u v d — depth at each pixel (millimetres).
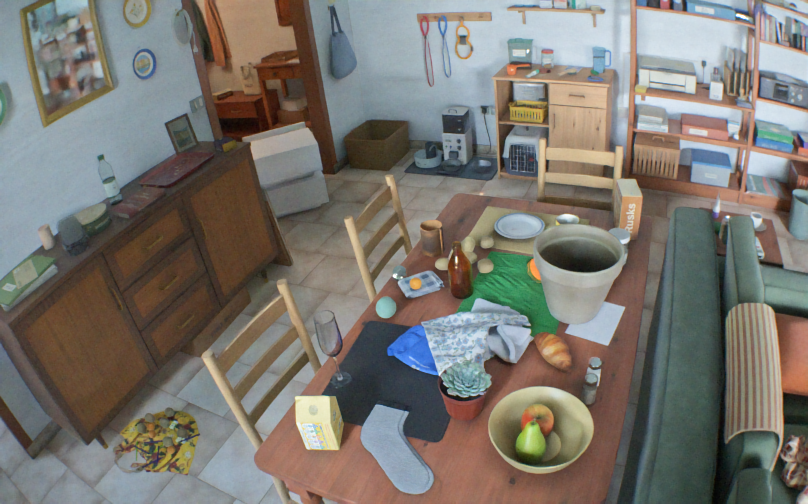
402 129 4362
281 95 5276
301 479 1145
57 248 2046
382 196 2066
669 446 1026
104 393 2085
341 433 1238
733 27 2886
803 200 2853
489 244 1802
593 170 3545
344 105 4325
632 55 3092
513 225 1916
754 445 895
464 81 4072
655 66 3070
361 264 1935
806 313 1654
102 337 2055
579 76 3363
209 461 2105
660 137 3449
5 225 1910
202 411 2353
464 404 1179
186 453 2129
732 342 1158
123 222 2145
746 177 3147
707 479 936
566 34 3511
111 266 2063
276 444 1236
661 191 3530
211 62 5408
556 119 3460
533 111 3738
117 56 2315
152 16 2446
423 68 4155
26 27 1735
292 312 1613
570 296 1366
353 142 4253
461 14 3742
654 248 2979
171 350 2451
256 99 4993
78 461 2110
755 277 1310
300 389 2417
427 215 3610
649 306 2572
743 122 3183
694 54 3151
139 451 2156
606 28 3353
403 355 1412
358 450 1199
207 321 2662
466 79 4055
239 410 1430
